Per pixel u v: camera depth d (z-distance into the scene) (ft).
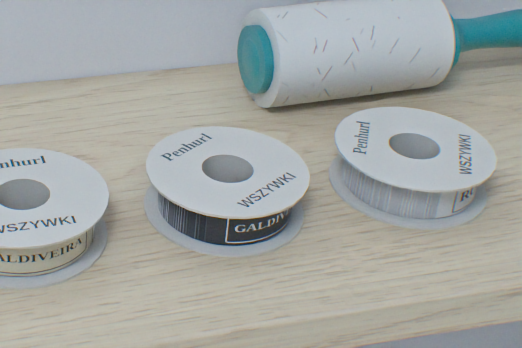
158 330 1.406
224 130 1.707
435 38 1.899
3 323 1.404
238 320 1.430
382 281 1.516
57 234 1.452
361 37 1.858
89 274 1.497
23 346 1.369
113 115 1.872
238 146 1.667
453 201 1.637
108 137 1.809
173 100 1.928
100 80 1.979
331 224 1.626
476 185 1.612
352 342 1.493
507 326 2.716
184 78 2.001
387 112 1.781
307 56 1.827
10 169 1.582
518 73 2.081
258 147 1.668
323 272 1.526
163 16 1.978
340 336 1.480
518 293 1.536
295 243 1.581
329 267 1.537
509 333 2.732
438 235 1.617
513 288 1.528
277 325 1.434
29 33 1.918
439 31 1.902
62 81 1.968
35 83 1.957
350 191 1.698
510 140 1.865
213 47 2.044
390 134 1.721
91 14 1.933
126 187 1.684
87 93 1.935
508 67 2.100
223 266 1.526
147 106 1.905
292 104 1.908
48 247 1.463
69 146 1.779
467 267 1.555
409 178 1.614
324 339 1.474
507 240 1.616
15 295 1.452
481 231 1.632
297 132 1.853
